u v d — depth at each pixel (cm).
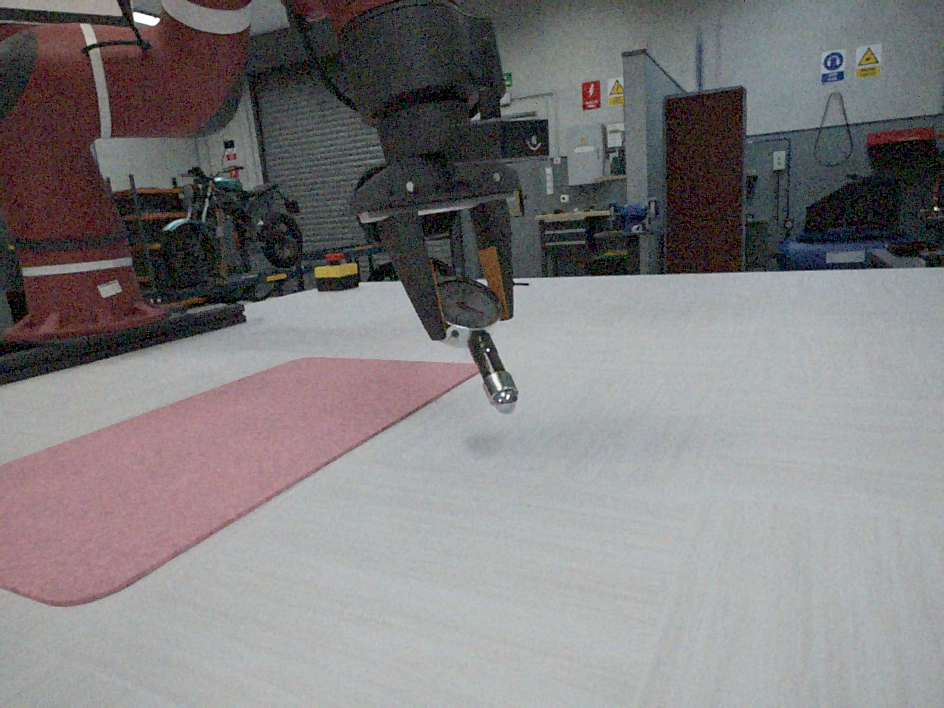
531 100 721.2
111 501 39.0
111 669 24.4
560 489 36.2
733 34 625.4
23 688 23.7
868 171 606.2
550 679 22.0
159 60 80.4
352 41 39.7
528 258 783.5
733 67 632.0
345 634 25.2
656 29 652.2
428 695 21.7
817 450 38.4
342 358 72.9
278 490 38.7
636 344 69.0
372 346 79.6
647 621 24.5
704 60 640.9
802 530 29.9
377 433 47.7
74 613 28.2
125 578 30.2
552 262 745.5
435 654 23.7
